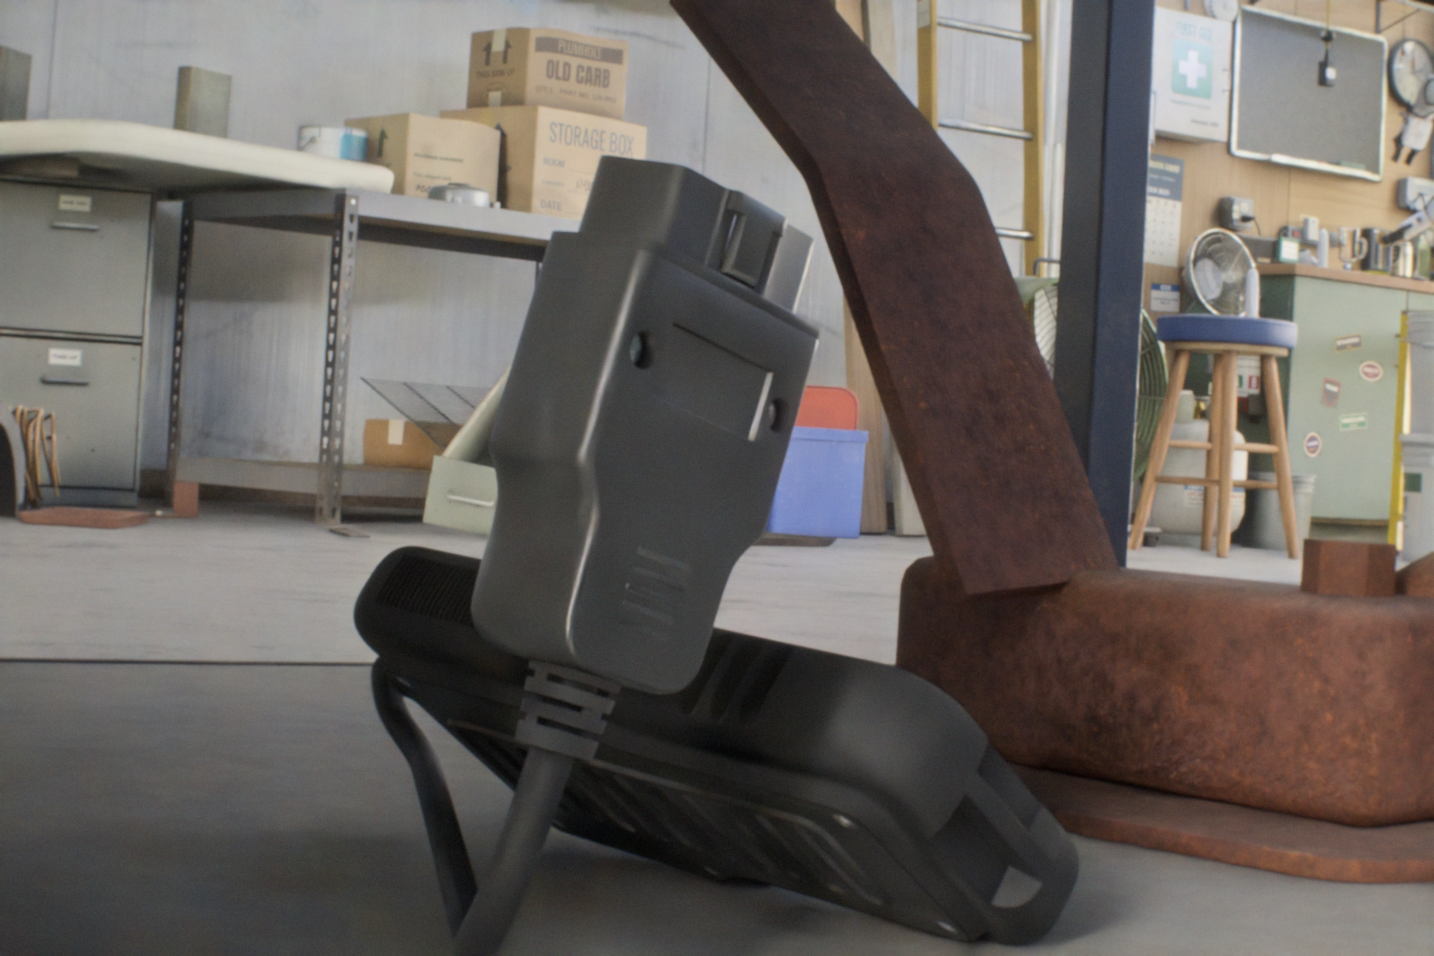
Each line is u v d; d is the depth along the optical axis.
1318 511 7.738
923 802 0.370
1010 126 7.717
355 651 2.488
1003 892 0.392
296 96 6.443
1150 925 0.430
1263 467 7.729
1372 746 0.520
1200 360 7.995
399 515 6.141
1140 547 6.968
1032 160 7.330
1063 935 0.418
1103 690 0.581
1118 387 0.952
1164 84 7.851
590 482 0.311
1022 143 7.747
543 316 0.321
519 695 0.417
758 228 0.327
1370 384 7.846
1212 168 8.143
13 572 3.279
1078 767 0.589
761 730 0.380
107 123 4.860
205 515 5.450
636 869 0.462
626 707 0.401
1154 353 7.067
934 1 7.128
